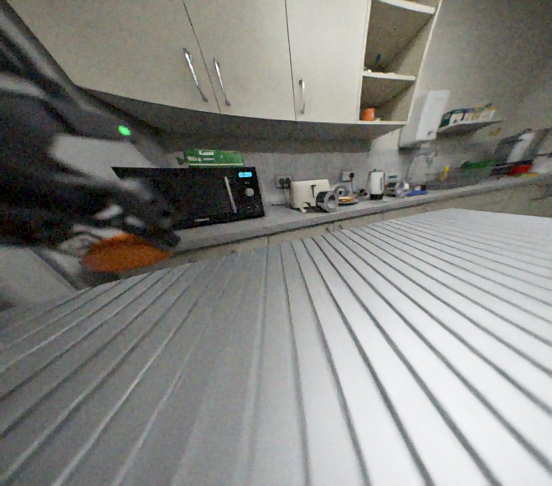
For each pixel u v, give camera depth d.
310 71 0.701
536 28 1.537
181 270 0.362
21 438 0.164
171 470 0.127
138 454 0.140
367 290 0.246
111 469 0.135
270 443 0.125
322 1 0.658
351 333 0.194
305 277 0.290
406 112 0.988
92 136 0.143
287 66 0.665
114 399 0.167
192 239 0.486
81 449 0.147
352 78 0.779
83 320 0.273
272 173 1.065
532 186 1.294
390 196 1.013
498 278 0.268
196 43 0.562
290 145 1.060
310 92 0.725
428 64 1.275
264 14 0.604
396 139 1.393
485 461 0.122
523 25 1.480
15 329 0.278
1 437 0.174
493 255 0.330
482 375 0.156
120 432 0.148
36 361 0.222
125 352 0.204
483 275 0.274
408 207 0.899
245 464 0.128
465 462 0.121
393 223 0.557
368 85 0.894
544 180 1.224
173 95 0.573
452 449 0.123
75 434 0.155
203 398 0.151
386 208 0.777
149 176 0.530
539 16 1.505
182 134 0.843
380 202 0.833
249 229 0.539
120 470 0.133
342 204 0.872
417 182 1.675
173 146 0.846
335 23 0.691
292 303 0.232
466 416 0.135
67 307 0.302
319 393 0.142
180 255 0.519
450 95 1.454
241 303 0.255
